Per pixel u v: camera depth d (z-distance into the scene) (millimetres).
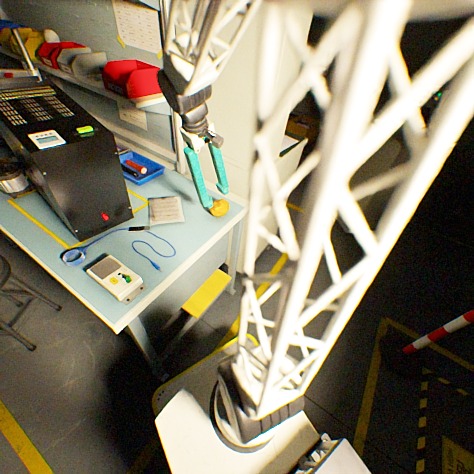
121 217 880
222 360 732
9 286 1476
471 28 106
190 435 600
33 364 1203
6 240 1715
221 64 406
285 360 442
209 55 418
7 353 1224
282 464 582
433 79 110
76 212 730
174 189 1091
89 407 1110
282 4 130
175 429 605
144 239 858
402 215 172
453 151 2212
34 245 784
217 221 972
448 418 1245
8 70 976
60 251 780
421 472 1082
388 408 1250
